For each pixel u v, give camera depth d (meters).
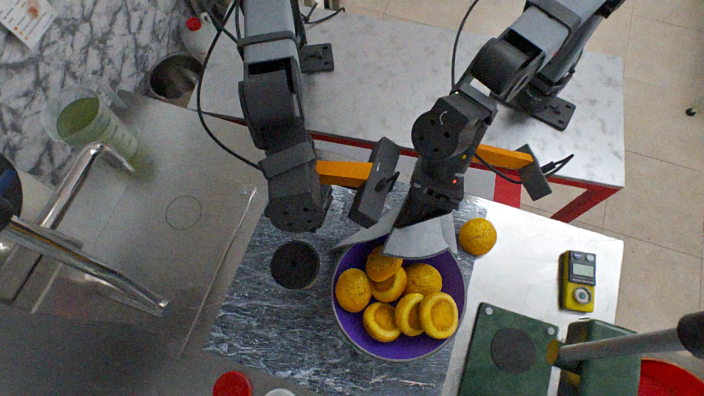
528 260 0.801
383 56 0.991
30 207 0.952
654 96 1.987
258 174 0.865
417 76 0.971
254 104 0.417
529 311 0.767
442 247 0.730
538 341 0.738
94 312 0.558
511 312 0.755
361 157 1.520
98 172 0.868
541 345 0.735
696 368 1.159
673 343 0.280
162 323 0.752
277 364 0.736
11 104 1.266
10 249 0.446
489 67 0.486
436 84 0.963
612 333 0.434
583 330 0.449
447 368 0.733
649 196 1.808
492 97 0.949
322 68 0.968
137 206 0.831
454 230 0.811
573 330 0.471
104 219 0.832
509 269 0.795
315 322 0.761
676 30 2.126
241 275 0.791
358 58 0.989
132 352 0.744
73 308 0.517
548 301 0.774
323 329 0.757
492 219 0.830
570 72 0.801
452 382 0.726
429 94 0.953
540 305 0.771
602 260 0.800
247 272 0.793
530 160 0.540
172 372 0.732
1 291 0.446
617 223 1.766
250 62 0.440
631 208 1.789
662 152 1.882
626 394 0.414
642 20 2.149
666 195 1.810
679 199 1.803
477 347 0.735
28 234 0.310
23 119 1.317
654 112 1.956
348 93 0.955
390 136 0.916
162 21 1.785
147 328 0.749
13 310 0.770
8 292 0.454
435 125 0.467
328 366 0.735
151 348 0.737
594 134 0.917
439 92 0.955
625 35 2.115
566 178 0.890
